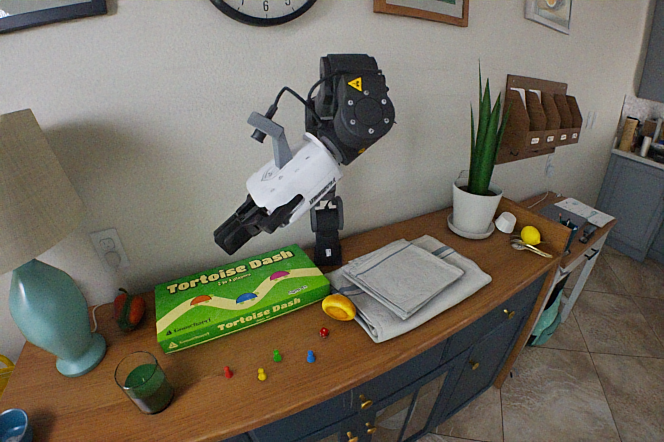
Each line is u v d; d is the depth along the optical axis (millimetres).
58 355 438
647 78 1837
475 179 886
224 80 623
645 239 1872
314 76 715
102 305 656
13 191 294
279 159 345
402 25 755
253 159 735
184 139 636
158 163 629
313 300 680
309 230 903
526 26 973
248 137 706
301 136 768
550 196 1482
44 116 466
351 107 295
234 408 450
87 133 526
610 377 1165
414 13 724
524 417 1090
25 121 320
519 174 1344
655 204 1759
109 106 528
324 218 769
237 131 687
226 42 588
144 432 390
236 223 353
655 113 2554
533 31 1003
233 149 701
